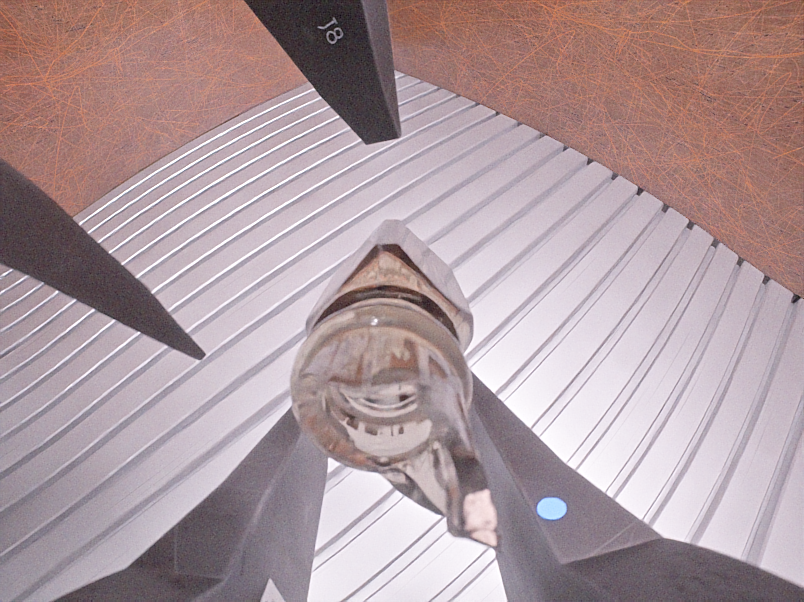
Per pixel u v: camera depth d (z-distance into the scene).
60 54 0.388
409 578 0.245
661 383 0.315
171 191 0.509
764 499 0.255
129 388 0.337
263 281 0.410
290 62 0.622
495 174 0.483
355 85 0.087
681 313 0.368
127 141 0.510
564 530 0.052
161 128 0.538
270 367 0.347
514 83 0.518
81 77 0.414
